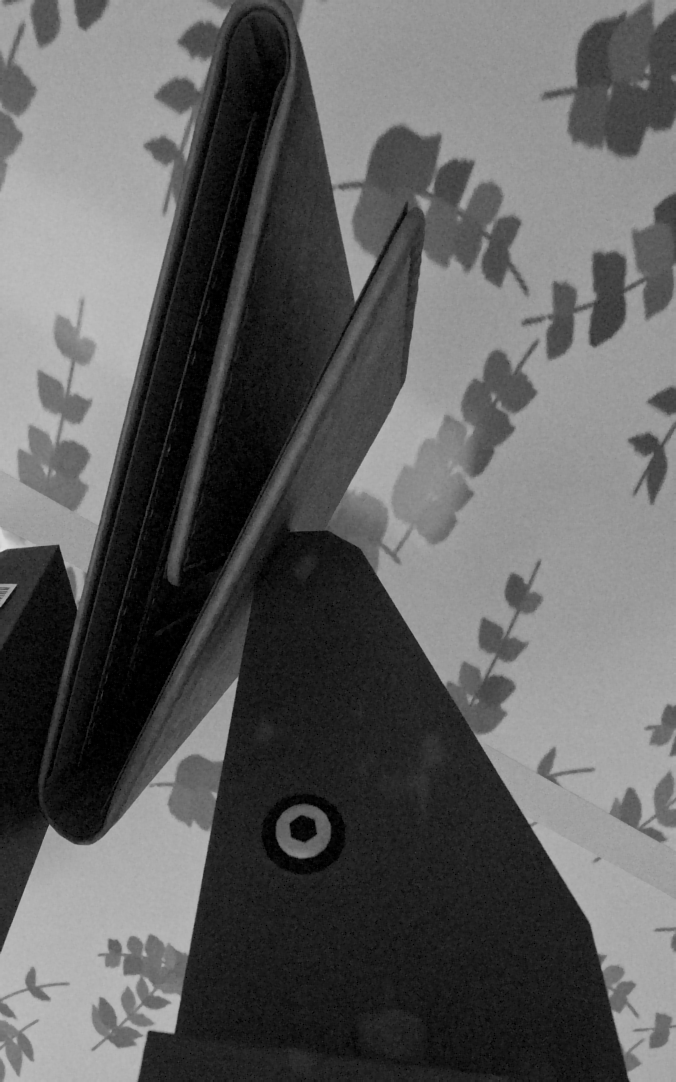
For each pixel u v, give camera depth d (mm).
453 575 228
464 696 243
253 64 67
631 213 188
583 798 254
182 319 75
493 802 59
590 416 207
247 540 76
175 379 80
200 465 75
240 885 56
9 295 207
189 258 70
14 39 184
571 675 237
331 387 68
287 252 77
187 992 51
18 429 221
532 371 204
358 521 224
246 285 68
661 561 221
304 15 178
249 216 66
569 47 177
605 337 200
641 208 188
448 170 188
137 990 303
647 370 202
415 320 202
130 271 202
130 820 271
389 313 70
